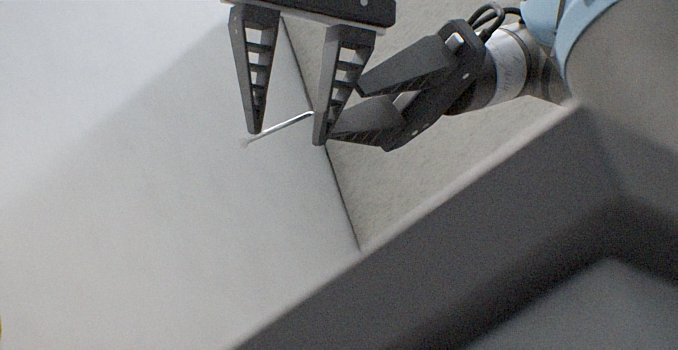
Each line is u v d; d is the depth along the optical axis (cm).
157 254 185.4
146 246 184.7
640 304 22.8
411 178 220.2
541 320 23.6
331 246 218.6
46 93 187.6
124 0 214.9
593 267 23.3
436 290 23.9
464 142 215.3
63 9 201.6
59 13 200.3
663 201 23.2
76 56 197.4
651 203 22.7
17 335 158.7
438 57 113.0
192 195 198.9
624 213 22.3
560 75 124.4
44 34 194.8
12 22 191.0
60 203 176.9
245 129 219.5
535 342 23.5
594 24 61.8
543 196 23.0
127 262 180.0
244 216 205.5
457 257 23.8
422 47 113.0
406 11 230.3
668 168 24.3
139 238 184.5
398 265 24.5
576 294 23.3
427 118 119.5
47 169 178.8
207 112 214.2
